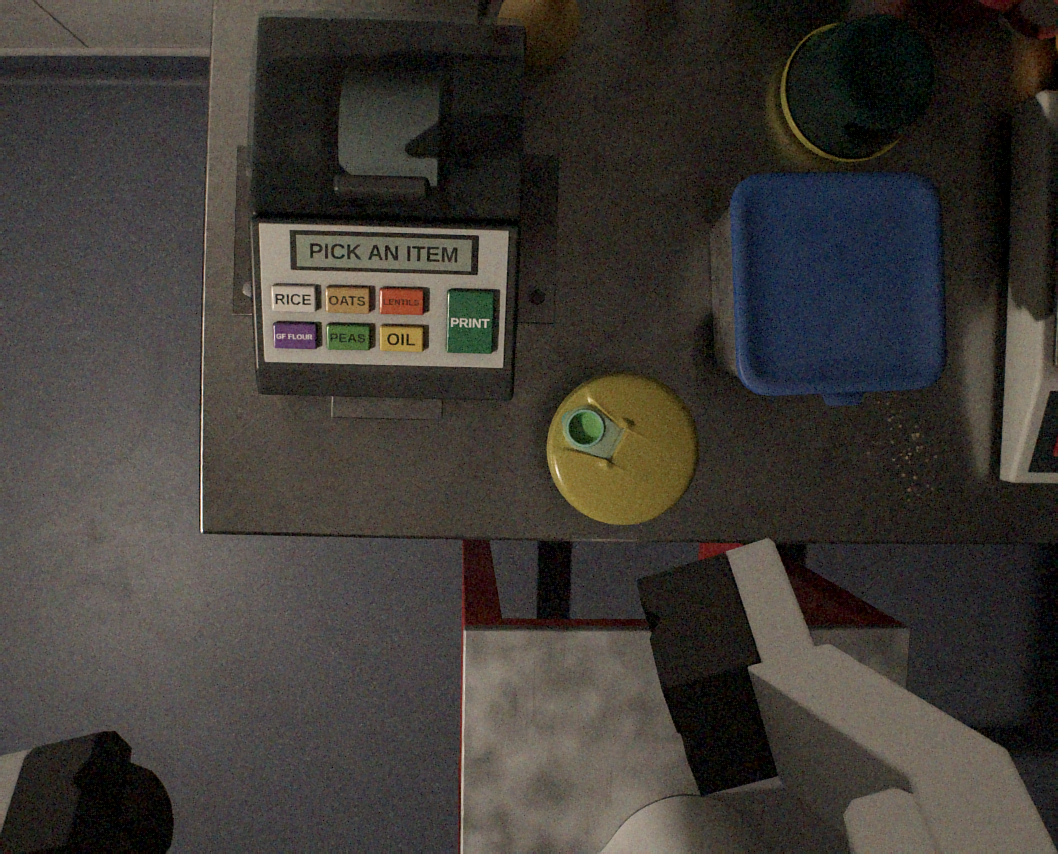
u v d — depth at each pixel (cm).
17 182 165.4
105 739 11.6
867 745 8.4
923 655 182.6
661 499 76.3
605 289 84.2
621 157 83.7
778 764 10.4
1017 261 84.2
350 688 174.5
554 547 176.0
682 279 84.6
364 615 174.0
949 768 8.0
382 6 81.5
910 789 8.2
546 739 88.5
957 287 86.6
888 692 8.8
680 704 9.9
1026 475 84.6
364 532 83.7
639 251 84.2
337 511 83.4
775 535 86.4
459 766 163.1
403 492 83.7
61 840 10.4
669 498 76.4
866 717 8.7
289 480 82.9
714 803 89.3
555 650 88.1
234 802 173.9
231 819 174.0
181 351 169.2
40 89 164.8
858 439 86.6
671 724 89.3
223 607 172.0
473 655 87.6
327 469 83.1
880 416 86.6
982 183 86.3
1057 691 185.3
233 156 81.2
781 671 9.4
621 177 83.8
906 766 8.1
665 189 84.1
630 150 83.7
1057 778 186.3
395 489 83.7
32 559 168.9
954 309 86.7
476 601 97.9
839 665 9.2
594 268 84.0
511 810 88.6
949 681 183.3
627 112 83.5
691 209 84.4
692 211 84.4
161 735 172.3
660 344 84.8
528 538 84.8
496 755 88.2
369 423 83.2
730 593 10.4
